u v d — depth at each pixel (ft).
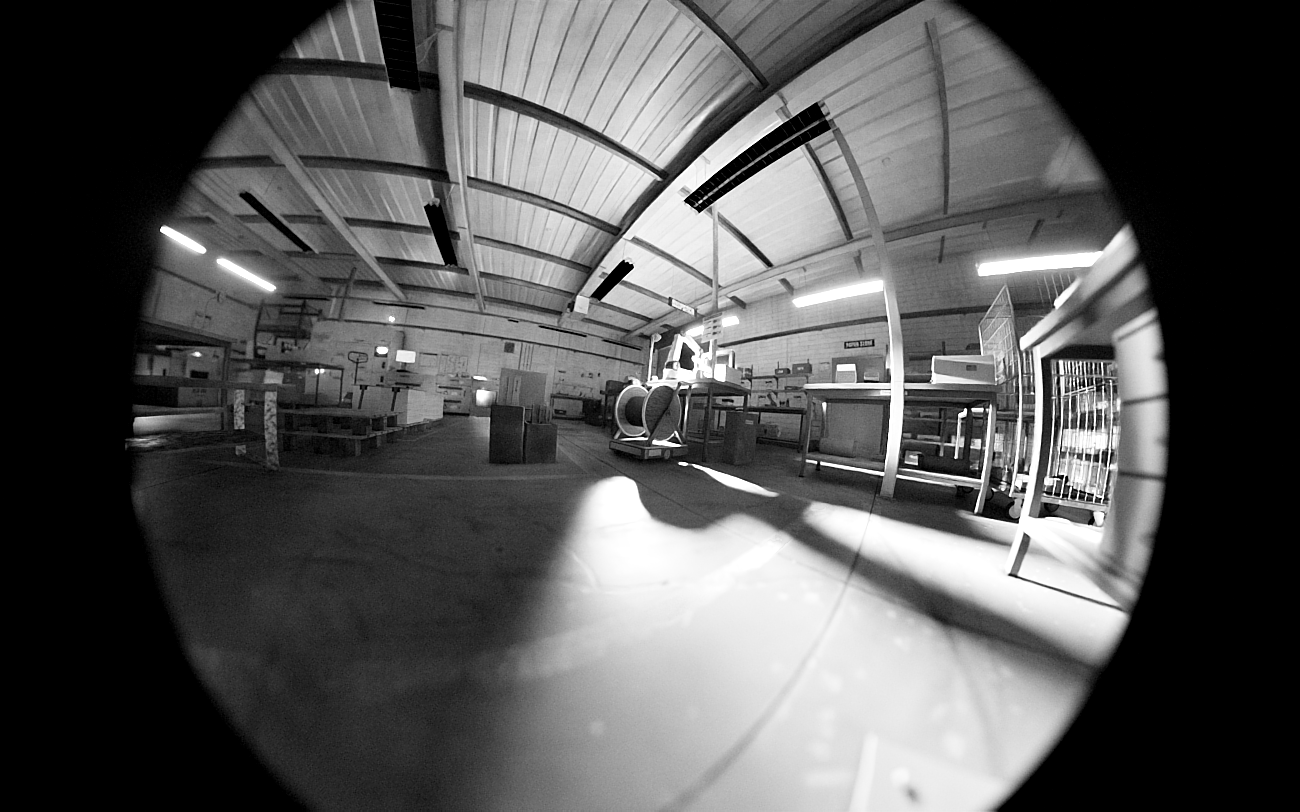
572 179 7.289
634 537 2.413
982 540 1.335
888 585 1.268
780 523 2.871
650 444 6.614
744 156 3.862
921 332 7.548
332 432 2.635
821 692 0.606
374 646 0.491
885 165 3.567
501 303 19.517
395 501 1.955
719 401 20.475
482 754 0.298
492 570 1.463
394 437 4.499
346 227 5.291
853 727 0.371
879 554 1.772
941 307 6.416
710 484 4.834
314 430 2.375
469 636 0.835
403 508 1.883
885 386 3.968
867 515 2.900
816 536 2.409
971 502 2.642
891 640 0.753
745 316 18.144
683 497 3.901
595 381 28.846
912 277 7.440
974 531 1.598
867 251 7.244
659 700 0.696
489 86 2.560
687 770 0.365
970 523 1.843
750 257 11.953
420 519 1.810
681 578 1.741
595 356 28.534
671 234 11.049
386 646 0.531
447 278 14.286
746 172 4.344
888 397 4.764
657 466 6.281
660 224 10.310
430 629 0.765
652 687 0.769
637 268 14.950
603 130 5.013
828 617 1.124
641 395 8.218
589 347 27.958
